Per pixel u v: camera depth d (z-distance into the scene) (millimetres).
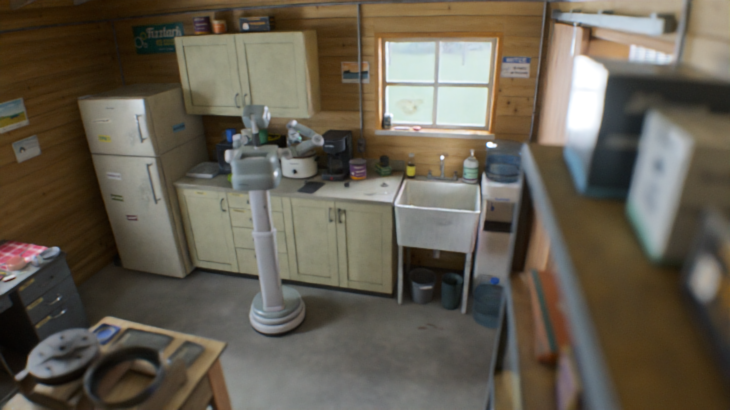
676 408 359
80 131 3513
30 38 2947
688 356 417
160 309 3308
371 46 3133
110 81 3786
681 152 523
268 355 2840
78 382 1382
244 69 3146
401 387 2564
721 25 825
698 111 677
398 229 3008
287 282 3582
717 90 654
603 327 471
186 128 3524
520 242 1258
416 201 3390
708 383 380
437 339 2935
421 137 3314
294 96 3139
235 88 3228
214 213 3406
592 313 495
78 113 3474
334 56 3237
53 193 3296
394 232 3164
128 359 1493
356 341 2943
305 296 3427
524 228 1237
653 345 438
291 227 3254
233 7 3279
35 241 3154
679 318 473
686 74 700
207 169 3460
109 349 1539
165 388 1398
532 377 918
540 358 953
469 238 2886
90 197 3683
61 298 2705
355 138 3460
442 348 2854
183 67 3270
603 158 761
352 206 3039
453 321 3099
